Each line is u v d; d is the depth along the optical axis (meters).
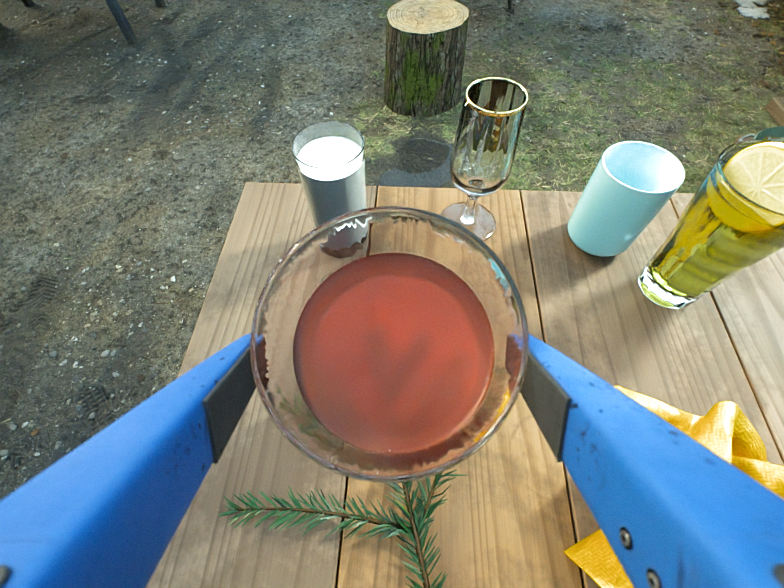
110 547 0.061
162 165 1.680
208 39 2.228
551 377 0.101
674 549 0.059
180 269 1.390
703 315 0.393
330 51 2.126
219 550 0.301
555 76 1.947
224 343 0.391
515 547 0.297
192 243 1.451
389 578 0.289
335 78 1.989
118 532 0.063
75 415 1.129
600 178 0.365
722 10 2.245
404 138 1.731
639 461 0.069
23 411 1.139
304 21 2.308
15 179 1.659
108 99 1.946
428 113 1.792
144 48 2.195
